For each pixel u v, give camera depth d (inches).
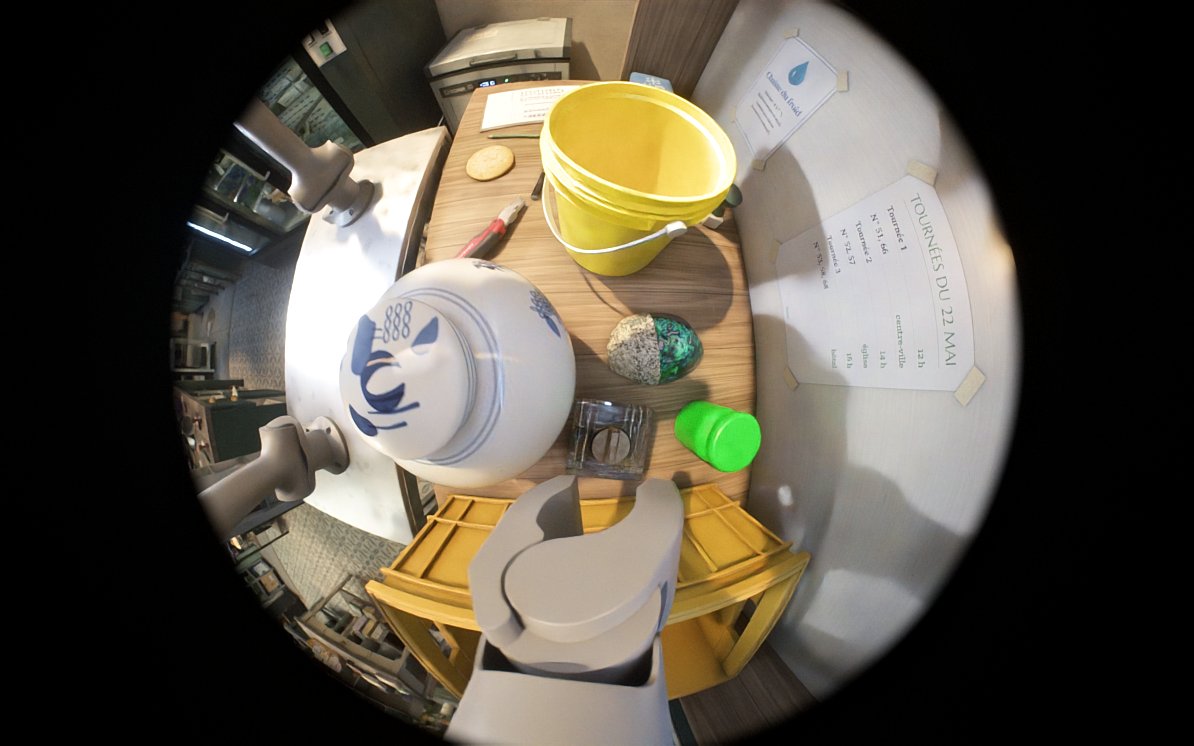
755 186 12.00
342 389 3.48
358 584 34.73
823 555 6.38
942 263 2.63
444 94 21.51
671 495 4.48
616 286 13.68
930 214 2.57
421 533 7.33
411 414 3.61
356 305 10.81
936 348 3.26
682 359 12.45
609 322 13.52
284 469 5.07
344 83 8.18
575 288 13.43
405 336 3.70
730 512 9.86
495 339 5.38
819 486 8.21
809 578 6.50
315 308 10.29
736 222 14.82
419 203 12.32
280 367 37.88
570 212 8.52
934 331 3.33
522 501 4.32
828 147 5.98
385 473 10.40
